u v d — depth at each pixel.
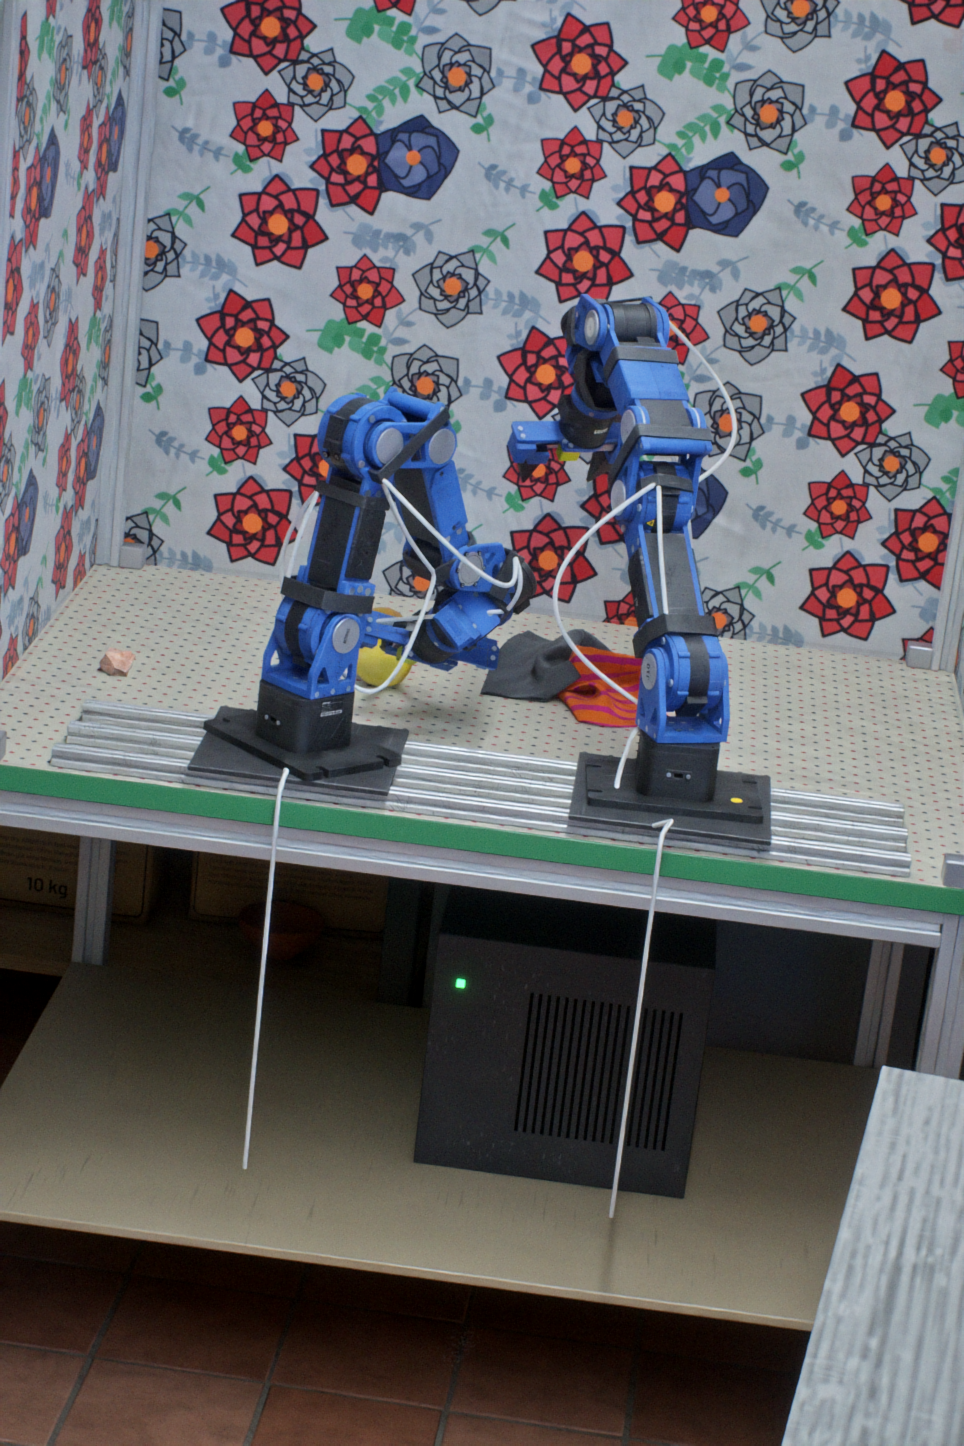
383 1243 3.420
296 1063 3.843
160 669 3.546
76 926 4.055
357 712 3.474
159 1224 3.407
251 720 3.294
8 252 3.202
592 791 3.202
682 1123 3.573
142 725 3.336
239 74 3.761
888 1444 2.091
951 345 3.787
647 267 3.789
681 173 3.752
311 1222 3.449
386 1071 3.849
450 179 3.777
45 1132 3.589
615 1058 3.556
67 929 4.382
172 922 4.448
